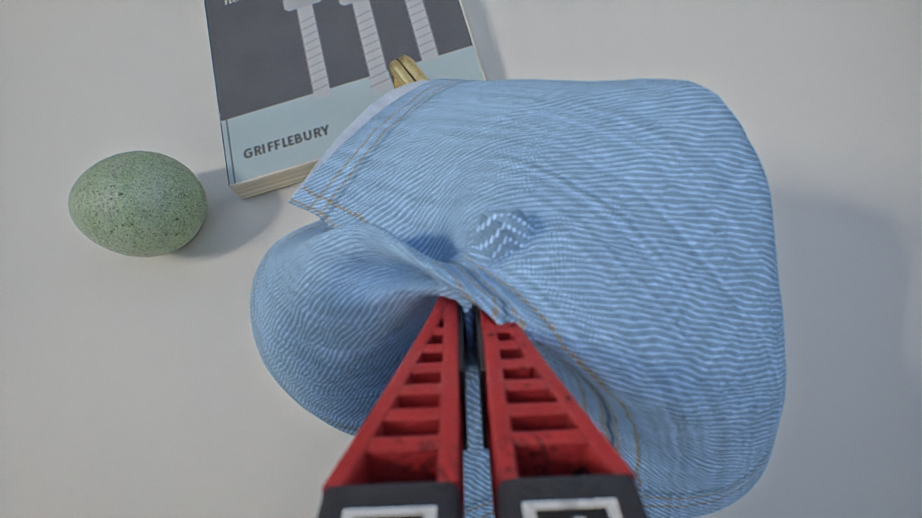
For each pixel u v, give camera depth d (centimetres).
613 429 18.0
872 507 27.9
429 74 36.5
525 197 15.5
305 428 32.6
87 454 33.8
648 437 17.2
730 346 15.8
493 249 14.6
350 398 21.6
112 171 32.3
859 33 35.5
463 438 12.5
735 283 16.1
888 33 35.3
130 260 37.3
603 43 37.6
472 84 21.4
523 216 14.8
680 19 37.4
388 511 8.2
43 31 44.3
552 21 38.6
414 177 18.9
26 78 43.1
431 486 8.6
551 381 11.1
